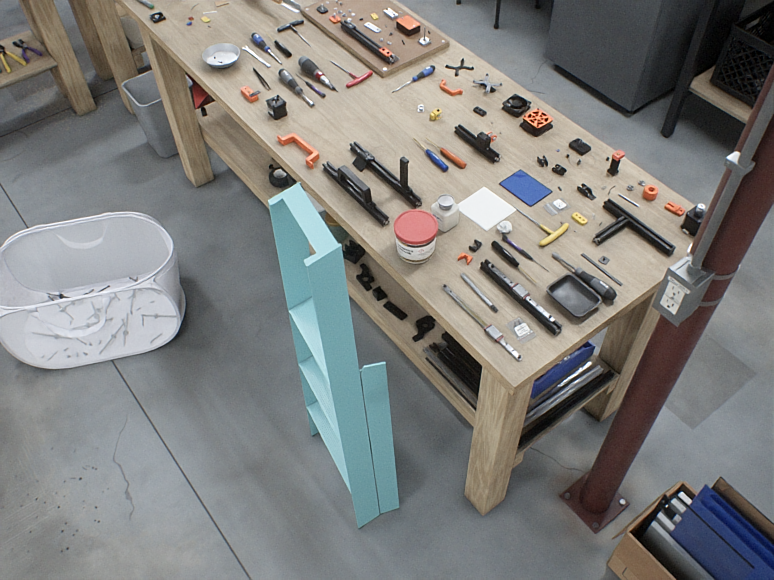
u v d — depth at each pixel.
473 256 1.732
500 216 1.810
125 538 2.222
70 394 2.535
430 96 2.107
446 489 2.299
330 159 1.950
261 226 3.008
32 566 2.175
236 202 3.096
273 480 2.327
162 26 2.353
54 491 2.318
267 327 2.695
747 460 2.341
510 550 2.179
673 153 3.235
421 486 2.307
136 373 2.583
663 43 3.125
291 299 1.773
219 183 3.169
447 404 2.485
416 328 2.314
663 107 3.431
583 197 1.845
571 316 1.620
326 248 1.381
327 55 2.239
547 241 1.741
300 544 2.200
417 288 1.676
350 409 1.765
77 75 3.334
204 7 2.417
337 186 1.886
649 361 1.618
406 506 2.268
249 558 2.178
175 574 2.153
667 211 1.810
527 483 2.306
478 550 2.180
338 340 1.565
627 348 2.102
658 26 3.011
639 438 1.849
